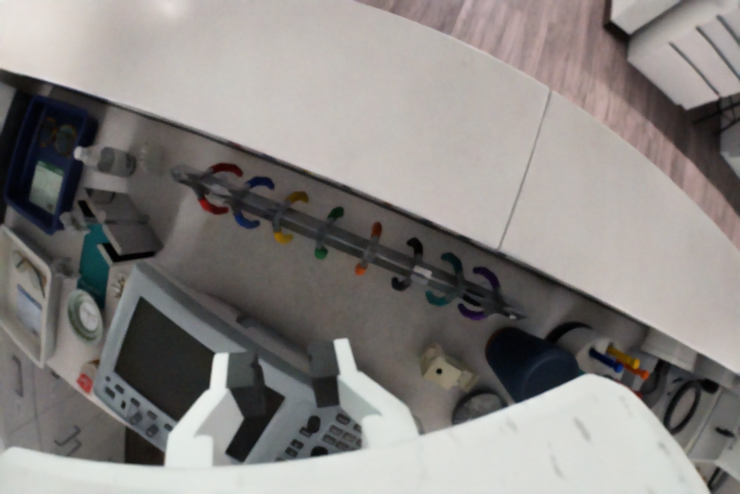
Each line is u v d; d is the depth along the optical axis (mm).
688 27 813
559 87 1317
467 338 427
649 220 208
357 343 419
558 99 199
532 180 201
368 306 417
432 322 423
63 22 170
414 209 198
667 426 316
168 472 54
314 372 96
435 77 194
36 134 366
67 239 387
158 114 186
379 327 420
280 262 409
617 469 53
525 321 430
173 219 398
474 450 64
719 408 345
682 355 298
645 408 65
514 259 211
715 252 216
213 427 79
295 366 323
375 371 423
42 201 375
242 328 327
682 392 314
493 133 198
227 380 89
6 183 333
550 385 307
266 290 410
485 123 197
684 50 927
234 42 185
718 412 346
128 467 52
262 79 188
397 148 195
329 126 193
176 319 283
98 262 392
